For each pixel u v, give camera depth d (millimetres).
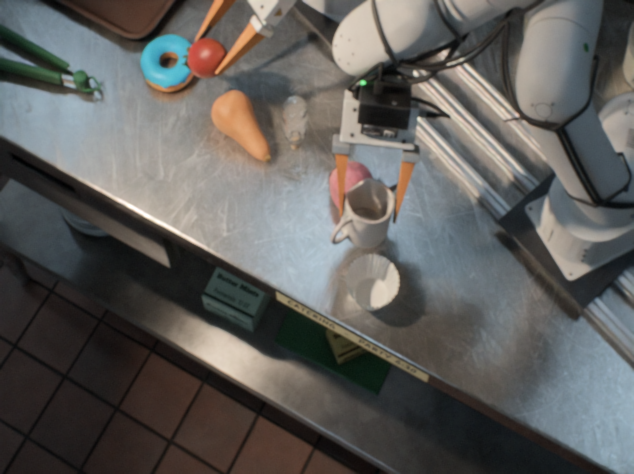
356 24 1133
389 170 1485
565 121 1007
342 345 1973
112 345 2323
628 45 1521
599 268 1377
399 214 1449
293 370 1994
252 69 1574
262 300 2000
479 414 1949
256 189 1471
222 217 1449
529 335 1359
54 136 1517
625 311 1375
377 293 1390
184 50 1551
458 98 1545
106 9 1628
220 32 1610
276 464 2189
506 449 1916
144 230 1559
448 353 1348
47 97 1551
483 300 1384
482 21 1081
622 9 1627
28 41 1569
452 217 1446
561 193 1345
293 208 1455
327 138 1512
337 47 1169
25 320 2354
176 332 2034
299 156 1497
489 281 1398
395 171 1484
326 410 1955
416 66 1113
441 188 1469
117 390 2271
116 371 2293
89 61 1584
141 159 1497
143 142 1511
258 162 1493
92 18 1597
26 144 1511
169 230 1442
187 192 1469
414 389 1974
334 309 1379
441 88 1529
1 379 2285
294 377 1987
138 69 1576
